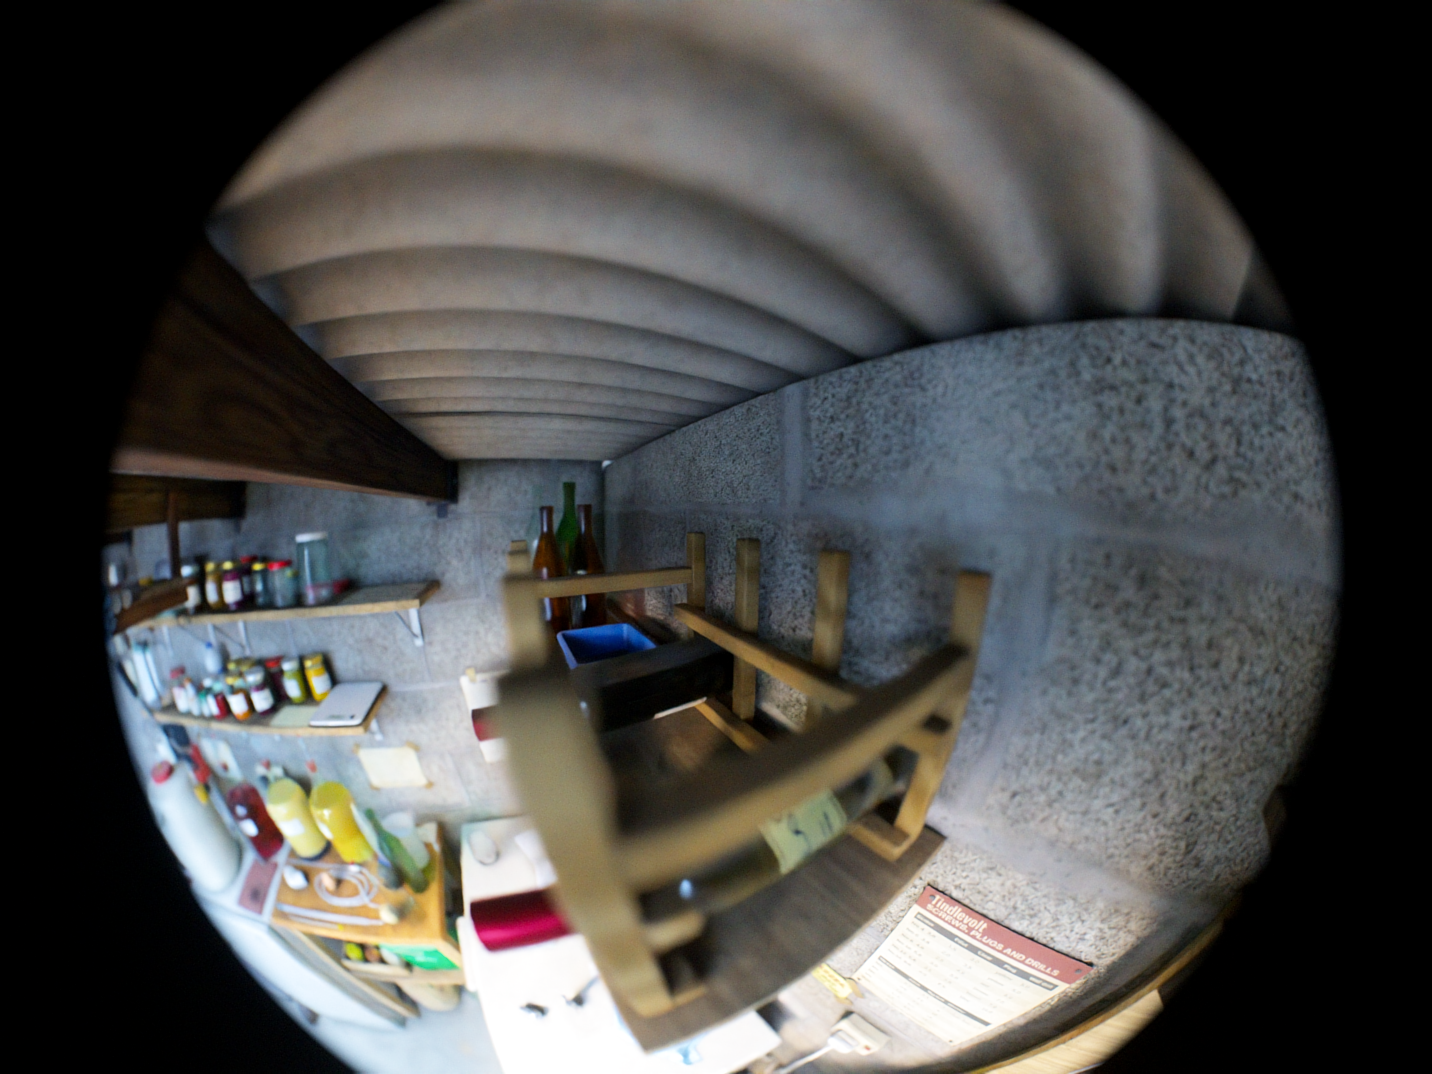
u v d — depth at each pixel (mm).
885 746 113
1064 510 137
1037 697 151
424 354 219
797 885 171
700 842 70
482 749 814
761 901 160
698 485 485
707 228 135
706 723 383
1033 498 153
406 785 662
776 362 289
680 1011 81
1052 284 100
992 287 131
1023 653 162
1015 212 66
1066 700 134
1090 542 125
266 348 55
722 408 491
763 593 382
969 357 172
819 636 261
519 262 144
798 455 320
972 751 187
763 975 105
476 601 790
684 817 70
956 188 65
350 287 88
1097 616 121
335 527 537
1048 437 140
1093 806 101
